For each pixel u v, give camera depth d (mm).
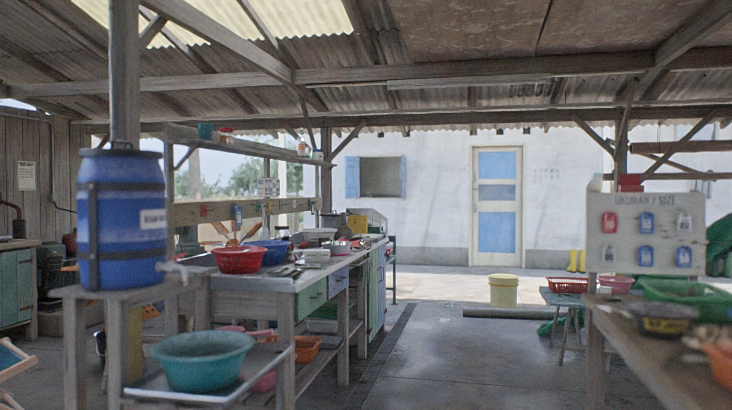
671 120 4964
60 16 3788
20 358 2712
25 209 4903
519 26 3175
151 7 2411
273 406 2330
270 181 3601
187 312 2398
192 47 4079
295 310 2350
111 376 1775
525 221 8250
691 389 1167
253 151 2946
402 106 4972
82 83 4595
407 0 2806
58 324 4399
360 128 4994
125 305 1794
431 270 8081
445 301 5828
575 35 3327
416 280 7186
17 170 4811
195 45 4064
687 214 2110
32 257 4282
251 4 3512
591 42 3458
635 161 7876
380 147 8727
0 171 4643
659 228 2157
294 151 4042
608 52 3666
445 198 8514
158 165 1943
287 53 4132
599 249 2210
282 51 4008
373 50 3853
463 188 8447
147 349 4074
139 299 1891
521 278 7345
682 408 1216
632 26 3160
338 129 5616
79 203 1831
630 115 4504
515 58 3789
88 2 3567
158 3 2427
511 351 4020
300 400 3084
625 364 3719
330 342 3241
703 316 1753
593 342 2184
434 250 8565
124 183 1806
